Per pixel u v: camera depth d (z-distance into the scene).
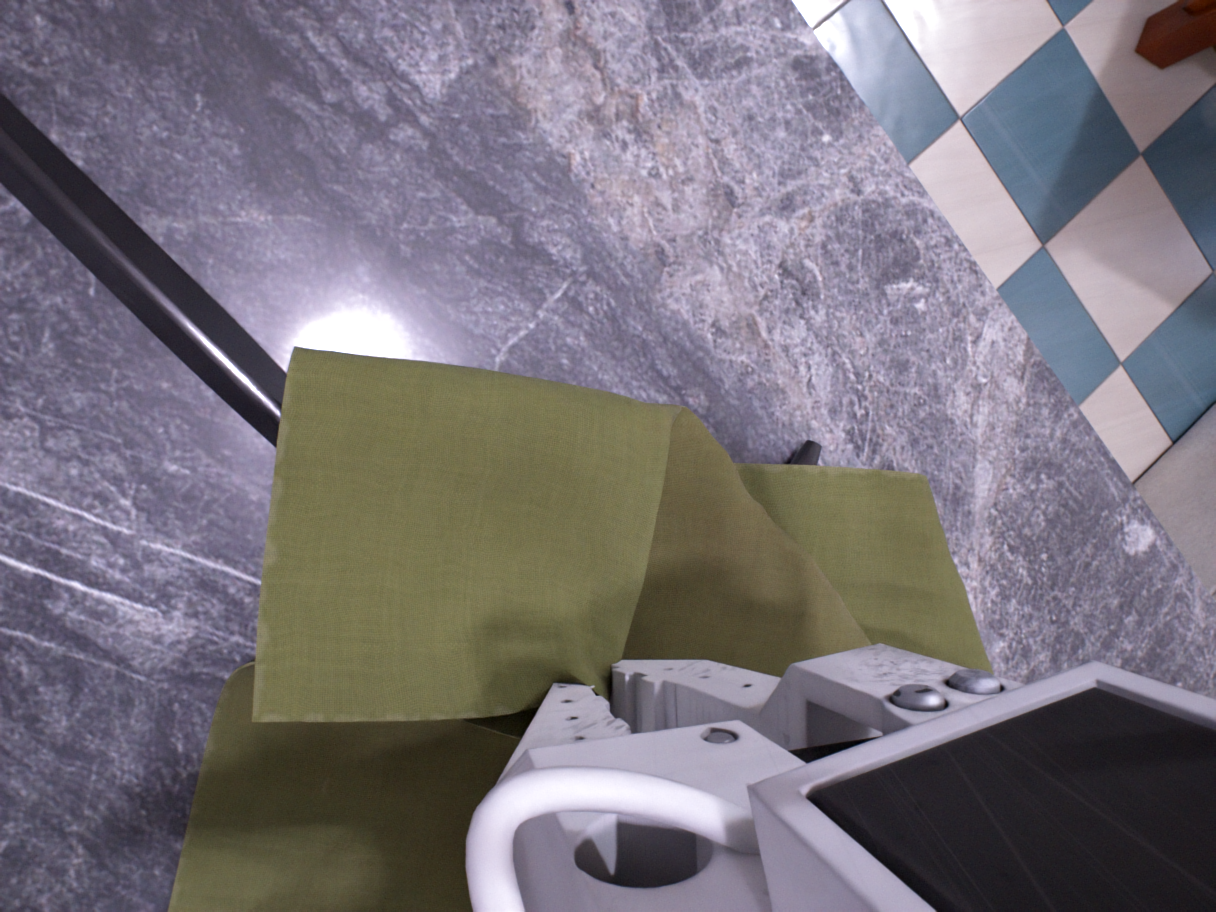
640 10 0.179
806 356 0.192
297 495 0.149
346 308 0.168
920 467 0.201
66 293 0.156
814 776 0.055
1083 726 0.054
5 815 0.157
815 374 0.193
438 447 0.154
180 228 0.160
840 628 0.177
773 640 0.175
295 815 0.167
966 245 1.038
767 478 0.184
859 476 0.186
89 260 0.151
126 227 0.152
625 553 0.160
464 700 0.146
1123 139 1.086
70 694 0.159
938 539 0.189
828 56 0.190
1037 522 0.210
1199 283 1.127
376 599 0.151
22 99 0.152
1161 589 0.220
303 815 0.167
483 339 0.174
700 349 0.186
